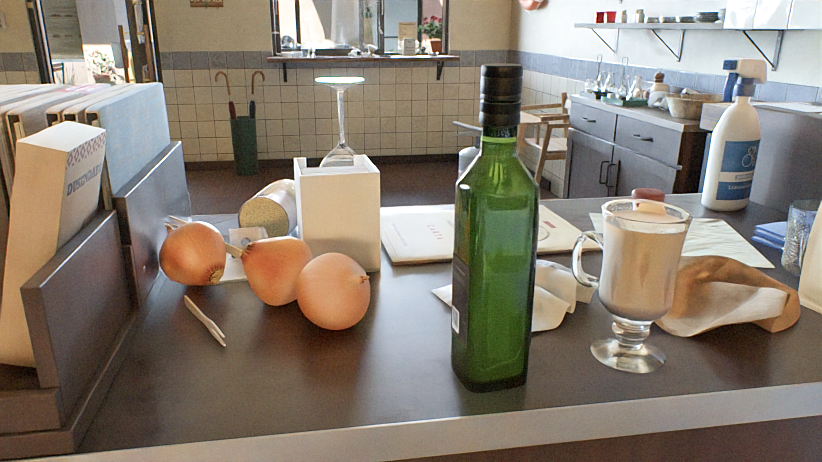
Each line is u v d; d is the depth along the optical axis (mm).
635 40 3525
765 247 870
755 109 1015
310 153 5682
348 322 614
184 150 5496
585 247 853
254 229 815
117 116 641
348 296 602
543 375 552
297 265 655
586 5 4104
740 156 1007
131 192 627
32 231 482
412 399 517
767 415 542
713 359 579
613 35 3770
